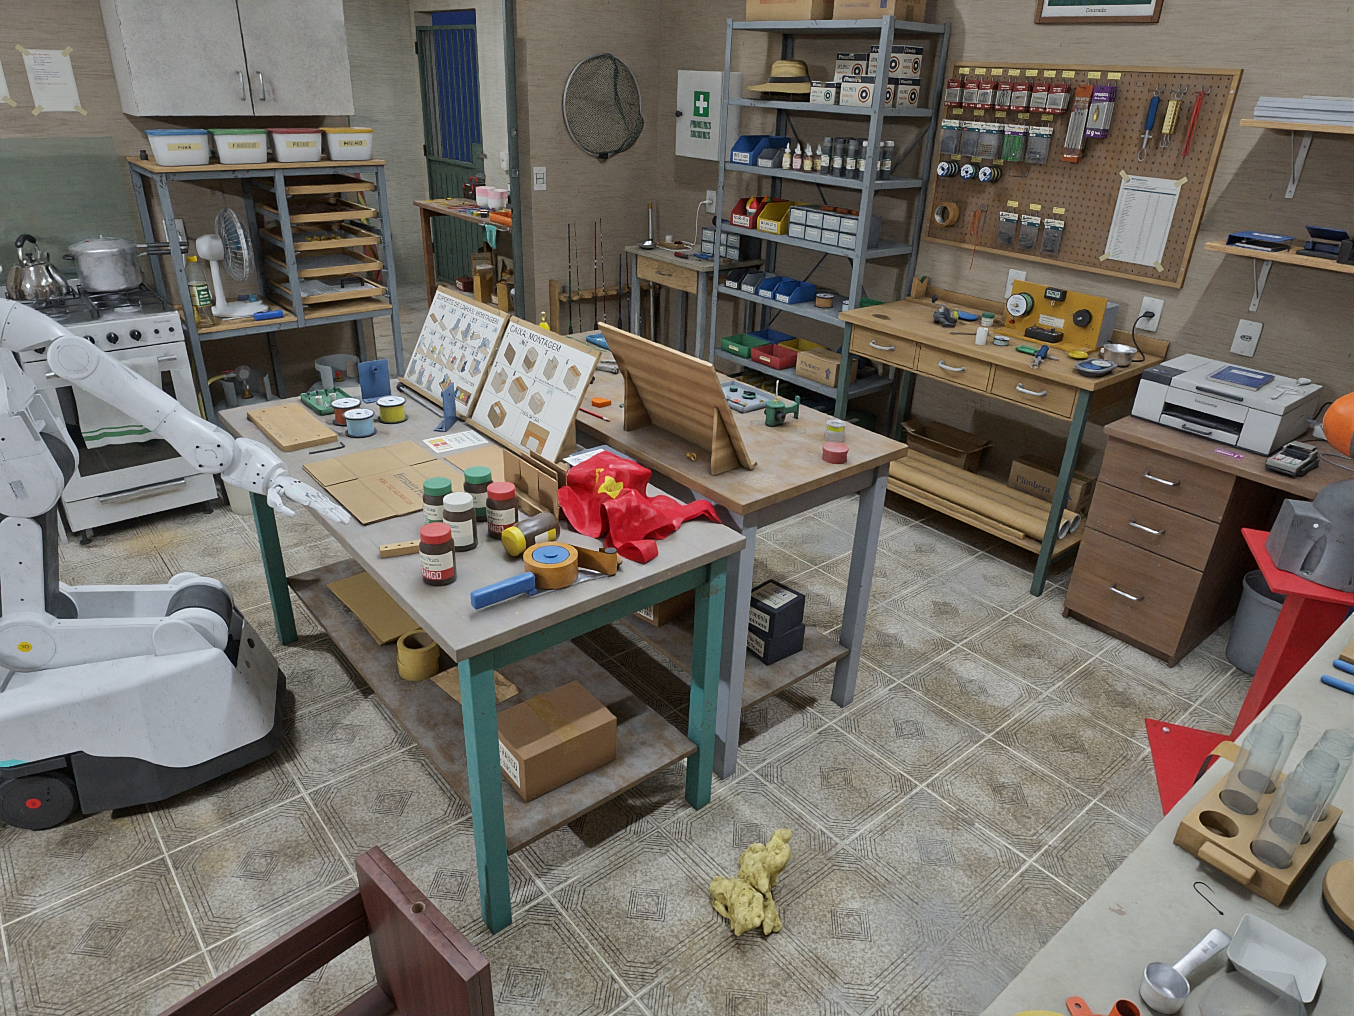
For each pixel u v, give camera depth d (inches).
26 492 76.56
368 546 73.63
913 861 85.67
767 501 80.29
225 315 141.73
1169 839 44.83
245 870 81.58
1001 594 131.57
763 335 186.21
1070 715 106.63
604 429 93.22
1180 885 42.21
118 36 123.87
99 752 82.33
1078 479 137.36
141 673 83.45
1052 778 96.73
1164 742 101.99
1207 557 108.24
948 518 153.97
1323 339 112.62
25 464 75.59
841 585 132.15
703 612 80.31
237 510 144.30
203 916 76.99
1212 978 37.76
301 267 150.27
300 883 80.56
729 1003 71.75
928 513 155.46
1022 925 79.49
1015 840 88.53
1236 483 104.15
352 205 153.37
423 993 63.62
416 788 91.81
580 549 70.68
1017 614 126.72
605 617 71.87
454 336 105.17
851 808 91.66
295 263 140.77
